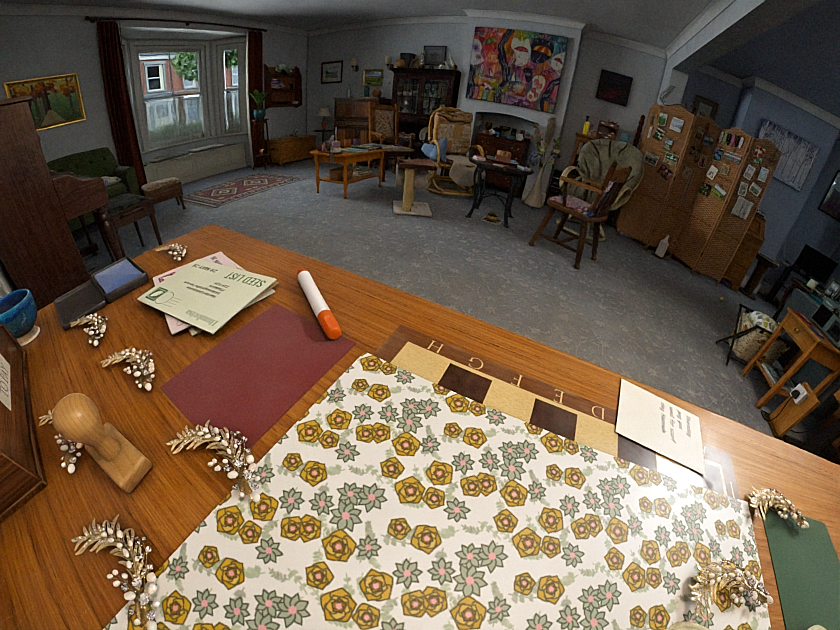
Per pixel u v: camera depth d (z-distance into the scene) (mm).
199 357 251
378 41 3762
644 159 2772
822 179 1793
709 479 185
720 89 2108
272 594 118
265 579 124
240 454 186
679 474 193
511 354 306
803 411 856
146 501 140
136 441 171
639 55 2426
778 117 1713
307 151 4978
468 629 114
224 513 149
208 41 3073
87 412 119
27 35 988
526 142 3639
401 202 3075
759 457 196
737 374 1406
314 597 121
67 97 1627
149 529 126
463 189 3851
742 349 1391
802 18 665
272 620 106
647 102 2710
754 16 748
